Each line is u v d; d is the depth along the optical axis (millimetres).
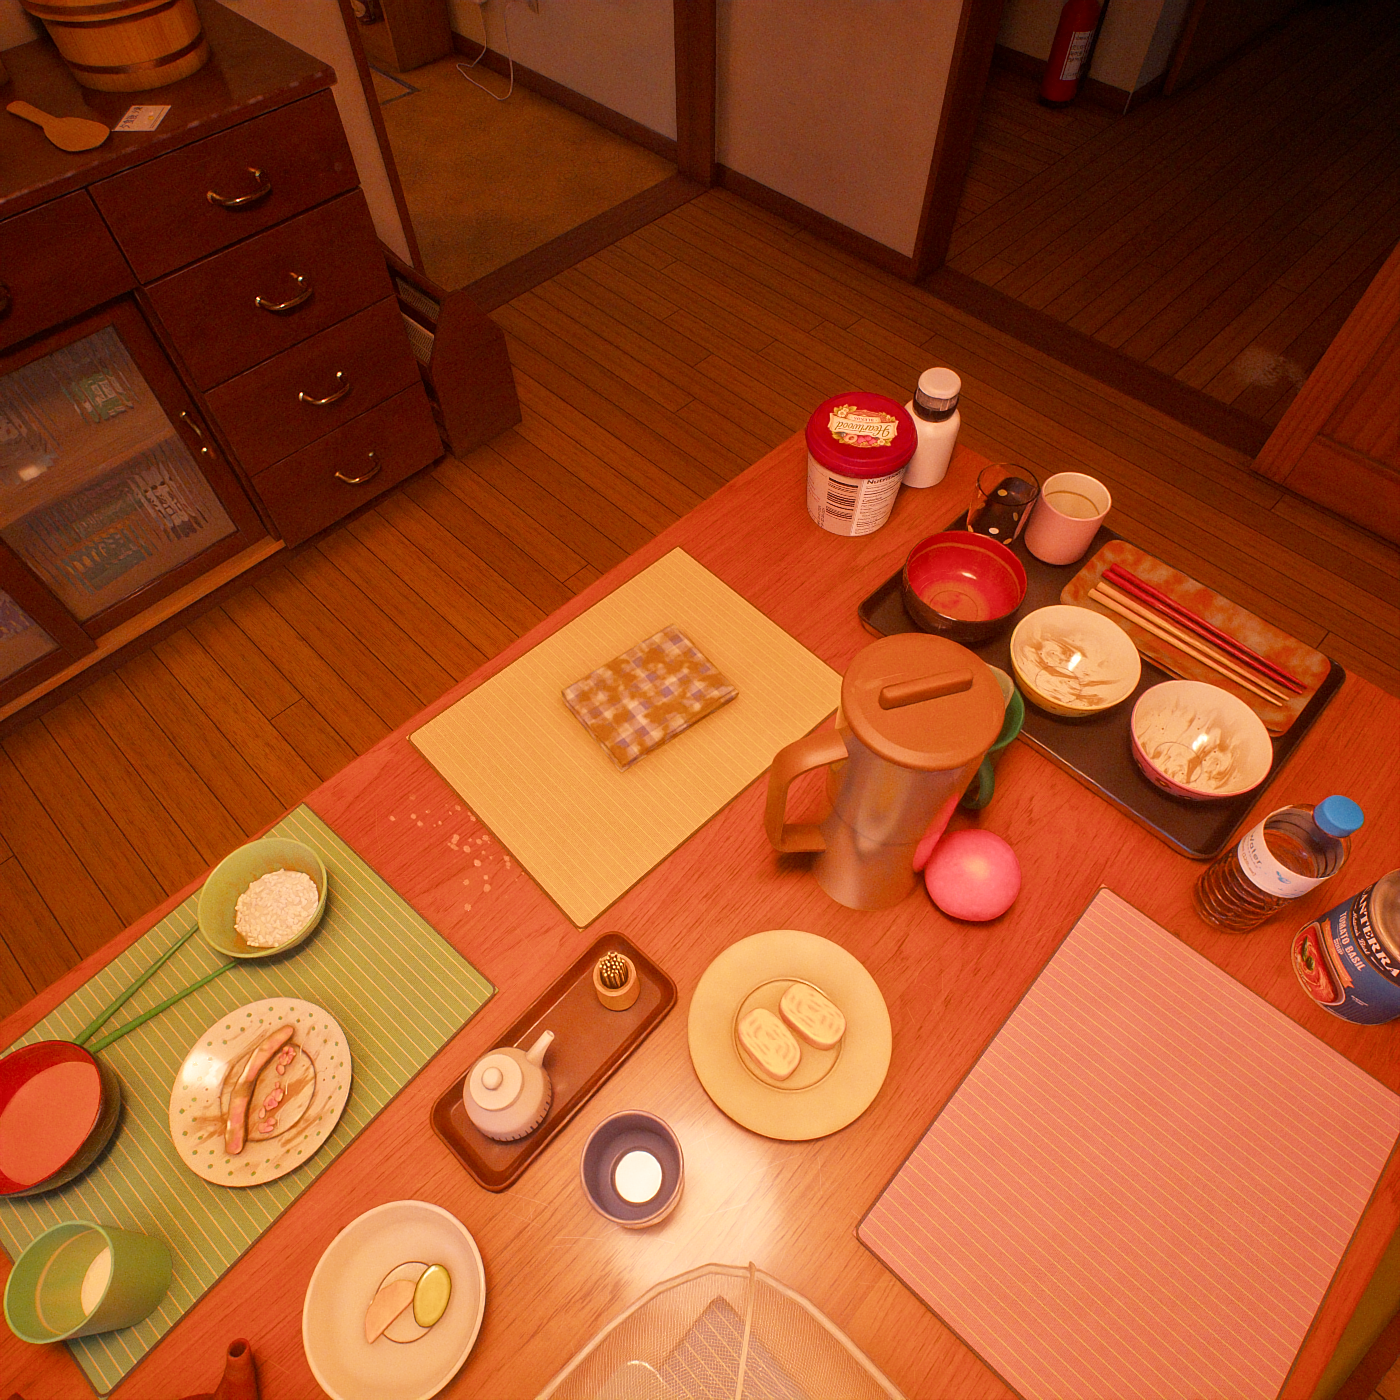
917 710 565
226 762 1653
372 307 1643
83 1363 601
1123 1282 621
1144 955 742
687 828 807
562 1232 642
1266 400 2162
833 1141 672
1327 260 2468
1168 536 1930
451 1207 651
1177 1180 654
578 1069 696
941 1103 686
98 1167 664
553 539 1940
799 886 780
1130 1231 637
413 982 735
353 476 1837
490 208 2642
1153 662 871
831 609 942
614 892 775
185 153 1288
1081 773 812
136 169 1256
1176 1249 631
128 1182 659
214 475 1666
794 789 830
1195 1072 693
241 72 1346
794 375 2225
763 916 766
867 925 761
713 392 2193
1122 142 2815
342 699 1725
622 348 2287
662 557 979
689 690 865
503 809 818
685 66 2471
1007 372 2224
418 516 1980
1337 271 2441
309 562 1911
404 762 849
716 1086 678
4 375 1333
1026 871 785
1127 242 2521
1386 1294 833
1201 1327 607
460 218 2614
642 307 2378
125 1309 578
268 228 1438
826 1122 664
